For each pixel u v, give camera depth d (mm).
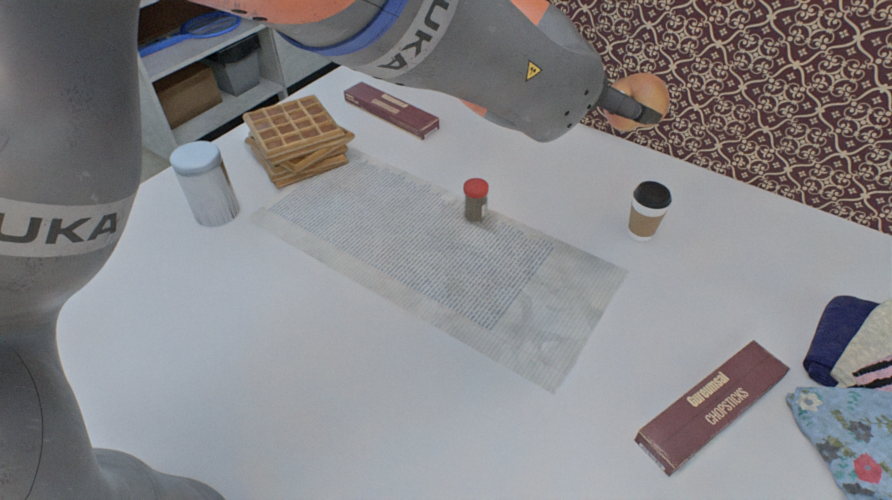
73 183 303
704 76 1085
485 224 1078
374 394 825
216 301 948
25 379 390
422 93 1412
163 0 2574
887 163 987
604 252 1026
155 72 2135
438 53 435
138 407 811
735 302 944
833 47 933
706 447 768
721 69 1059
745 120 1088
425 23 404
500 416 801
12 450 354
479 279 980
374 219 1088
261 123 1167
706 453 762
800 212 1101
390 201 1125
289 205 1117
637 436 762
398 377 845
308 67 2727
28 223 297
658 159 1221
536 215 1096
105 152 316
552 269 997
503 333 901
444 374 849
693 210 1105
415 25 400
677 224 1077
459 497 722
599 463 753
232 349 880
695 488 730
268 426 791
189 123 2444
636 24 1103
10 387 376
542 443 773
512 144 1260
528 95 495
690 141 1181
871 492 697
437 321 917
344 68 1502
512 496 723
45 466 371
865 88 940
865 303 898
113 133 321
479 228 1070
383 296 954
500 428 788
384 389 831
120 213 348
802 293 958
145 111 2263
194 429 787
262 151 1103
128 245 1040
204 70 2421
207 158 992
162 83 2344
